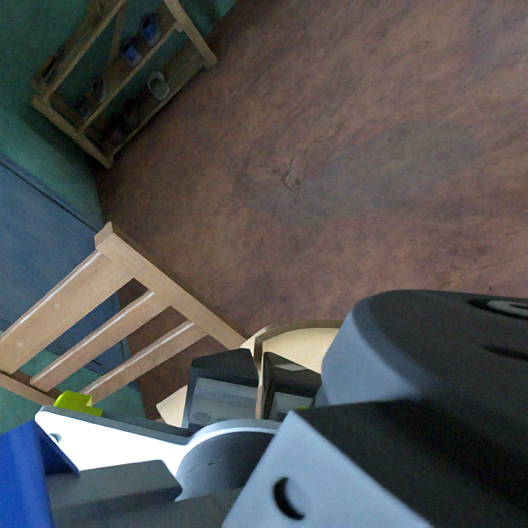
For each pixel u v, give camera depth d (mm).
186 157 1948
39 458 53
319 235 1334
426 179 1183
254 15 1957
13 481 52
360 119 1383
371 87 1403
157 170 2075
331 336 243
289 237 1410
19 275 1490
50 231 1809
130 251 623
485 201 1086
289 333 246
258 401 811
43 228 1781
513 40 1220
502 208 1063
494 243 1042
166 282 667
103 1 1946
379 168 1278
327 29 1624
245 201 1600
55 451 69
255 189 1586
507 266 1014
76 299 696
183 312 715
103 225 2239
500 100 1169
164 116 2196
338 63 1529
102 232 623
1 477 53
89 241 2029
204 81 2053
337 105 1463
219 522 75
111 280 669
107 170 2424
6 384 847
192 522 74
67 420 164
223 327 743
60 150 2348
